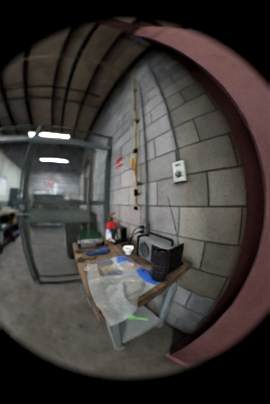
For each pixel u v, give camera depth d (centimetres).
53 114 277.1
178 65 38.6
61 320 38.9
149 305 73.8
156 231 80.7
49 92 158.1
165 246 49.7
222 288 28.2
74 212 125.4
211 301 29.6
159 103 73.7
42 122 296.1
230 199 36.4
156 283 37.1
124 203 123.5
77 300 77.6
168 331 36.4
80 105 270.7
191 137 54.0
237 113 21.7
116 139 152.0
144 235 70.8
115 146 153.9
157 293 32.2
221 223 40.0
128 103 125.8
